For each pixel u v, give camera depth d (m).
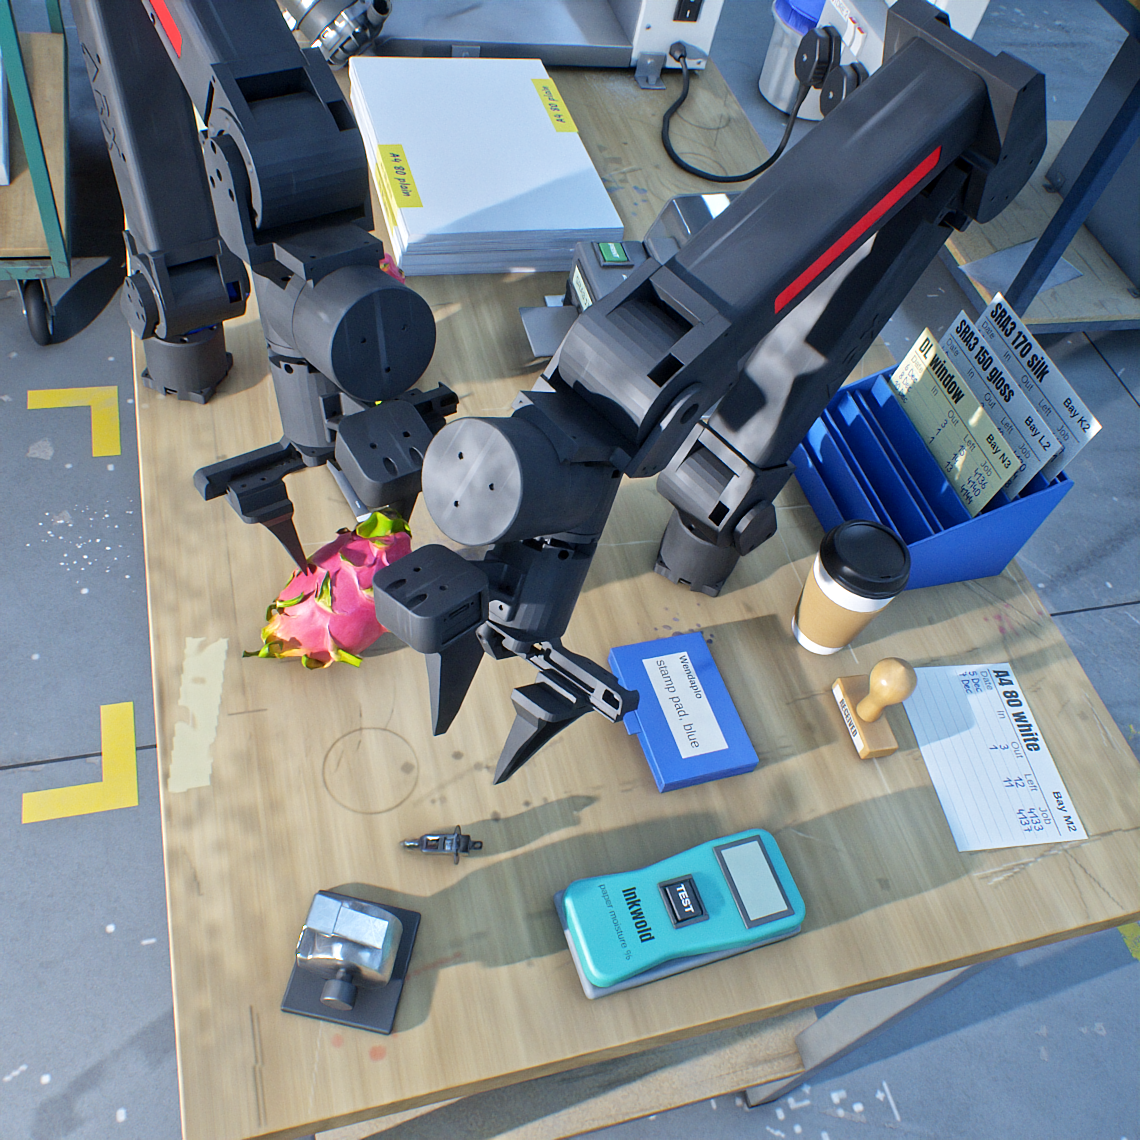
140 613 1.709
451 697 0.658
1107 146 1.930
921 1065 1.509
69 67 2.528
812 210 0.538
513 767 0.636
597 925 0.638
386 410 0.594
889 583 0.740
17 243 1.814
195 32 0.530
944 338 0.880
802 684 0.808
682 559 0.819
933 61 0.552
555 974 0.649
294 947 0.631
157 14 0.558
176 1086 1.328
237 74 0.525
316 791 0.690
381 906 0.648
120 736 1.581
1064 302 2.305
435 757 0.719
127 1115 1.300
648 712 0.751
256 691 0.724
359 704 0.732
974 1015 1.566
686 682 0.771
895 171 0.541
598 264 0.930
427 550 0.560
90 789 1.527
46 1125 1.279
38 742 1.554
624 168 1.172
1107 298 2.345
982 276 2.302
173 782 0.676
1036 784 0.793
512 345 0.972
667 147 1.202
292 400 0.617
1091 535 2.214
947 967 0.721
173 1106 1.315
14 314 2.036
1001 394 0.829
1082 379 2.524
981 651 0.859
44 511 1.789
